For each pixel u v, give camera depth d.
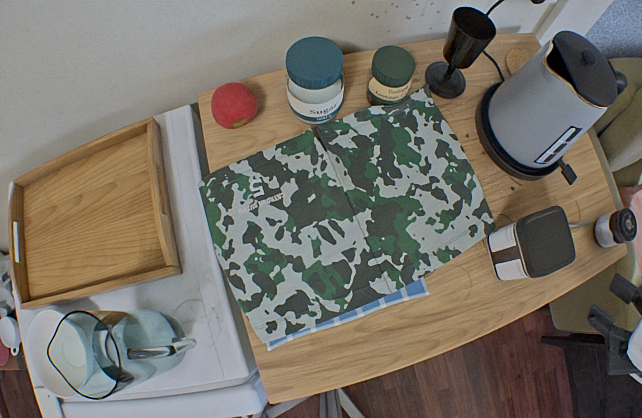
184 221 0.532
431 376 1.239
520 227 0.396
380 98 0.508
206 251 0.521
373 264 0.490
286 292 0.481
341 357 0.465
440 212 0.508
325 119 0.525
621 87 0.365
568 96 0.345
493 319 0.474
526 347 1.253
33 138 0.501
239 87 0.493
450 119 0.550
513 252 0.424
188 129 0.569
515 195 0.520
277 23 0.488
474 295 0.484
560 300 1.052
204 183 0.527
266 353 0.467
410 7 0.518
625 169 0.992
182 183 0.546
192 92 0.587
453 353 1.259
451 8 0.535
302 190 0.515
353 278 0.486
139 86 0.515
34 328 0.428
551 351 1.242
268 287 0.482
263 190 0.515
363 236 0.500
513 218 0.511
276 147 0.532
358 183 0.517
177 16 0.407
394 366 0.461
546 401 1.184
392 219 0.504
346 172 0.515
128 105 0.550
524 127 0.440
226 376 0.476
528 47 0.596
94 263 0.505
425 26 0.577
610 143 0.816
